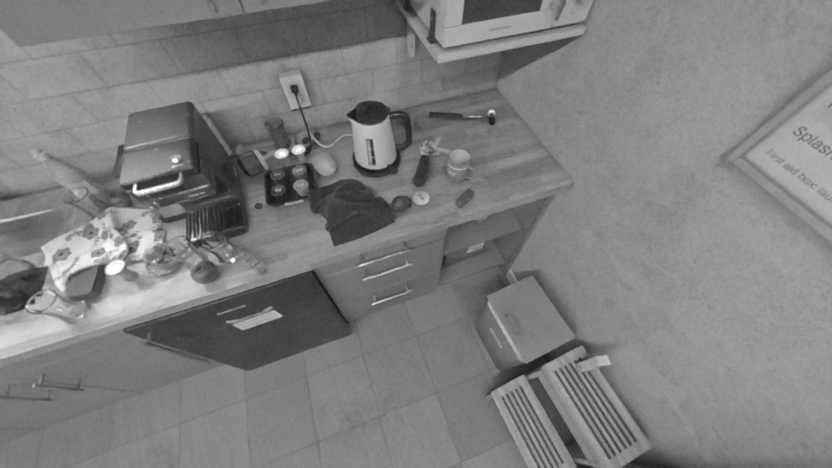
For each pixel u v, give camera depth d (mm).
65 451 1434
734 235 705
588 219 1125
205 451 1439
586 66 945
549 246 1405
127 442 1455
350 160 1179
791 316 650
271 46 977
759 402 759
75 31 572
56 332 833
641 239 939
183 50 907
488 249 1813
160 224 1018
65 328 839
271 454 1436
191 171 760
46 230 1090
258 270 892
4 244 1076
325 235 1002
